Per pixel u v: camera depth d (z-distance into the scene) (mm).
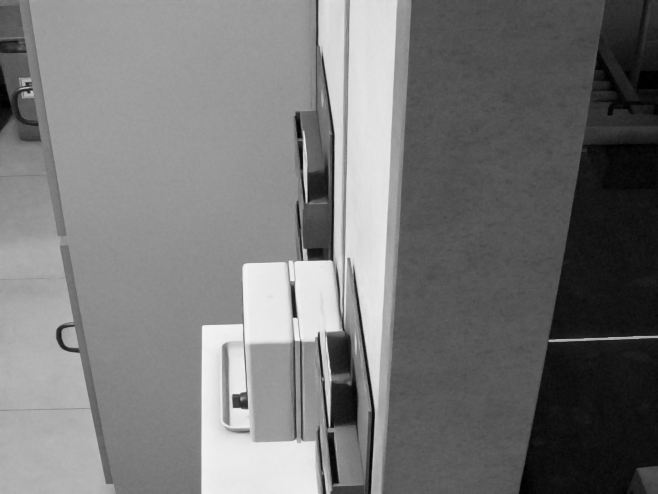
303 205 2003
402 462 1293
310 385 1902
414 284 1123
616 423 2265
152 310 2654
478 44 956
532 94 990
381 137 1224
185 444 2955
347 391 1645
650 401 2311
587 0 933
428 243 1091
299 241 2268
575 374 2373
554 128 1013
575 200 2840
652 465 2179
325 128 1995
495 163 1035
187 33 2203
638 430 2250
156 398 2841
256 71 2264
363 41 1364
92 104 2295
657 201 2839
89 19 2173
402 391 1219
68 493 3124
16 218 4085
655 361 2401
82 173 2401
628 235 2733
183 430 2920
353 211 1611
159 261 2562
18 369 3498
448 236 1087
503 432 1269
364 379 1463
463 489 1330
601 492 2129
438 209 1066
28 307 3718
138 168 2399
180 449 2967
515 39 954
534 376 1214
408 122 1003
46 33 2187
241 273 2595
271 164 2409
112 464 2995
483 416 1250
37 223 4063
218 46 2224
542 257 1108
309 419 1955
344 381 1661
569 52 964
